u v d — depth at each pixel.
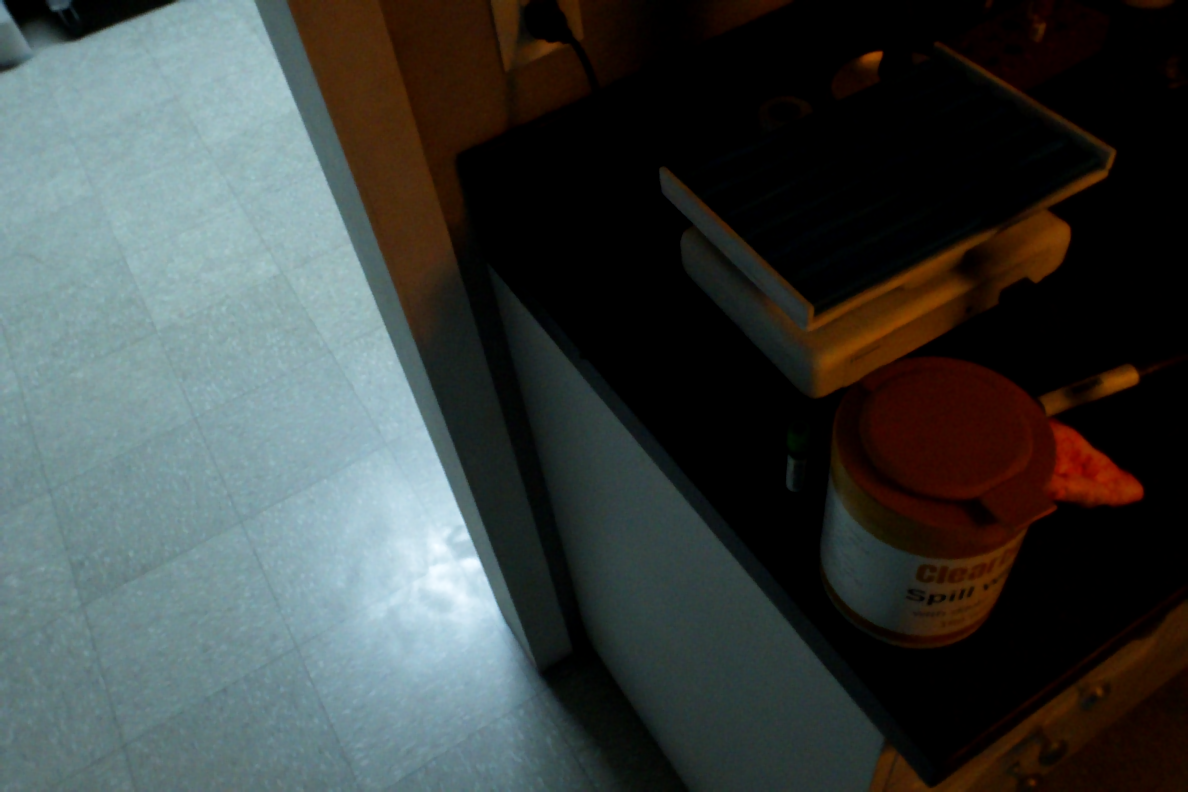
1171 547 0.666
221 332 2.216
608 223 0.938
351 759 1.564
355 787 1.535
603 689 1.589
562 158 0.937
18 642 1.769
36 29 3.218
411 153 0.847
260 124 2.722
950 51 0.834
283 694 1.647
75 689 1.697
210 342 2.200
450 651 1.662
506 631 1.673
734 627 0.833
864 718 0.663
